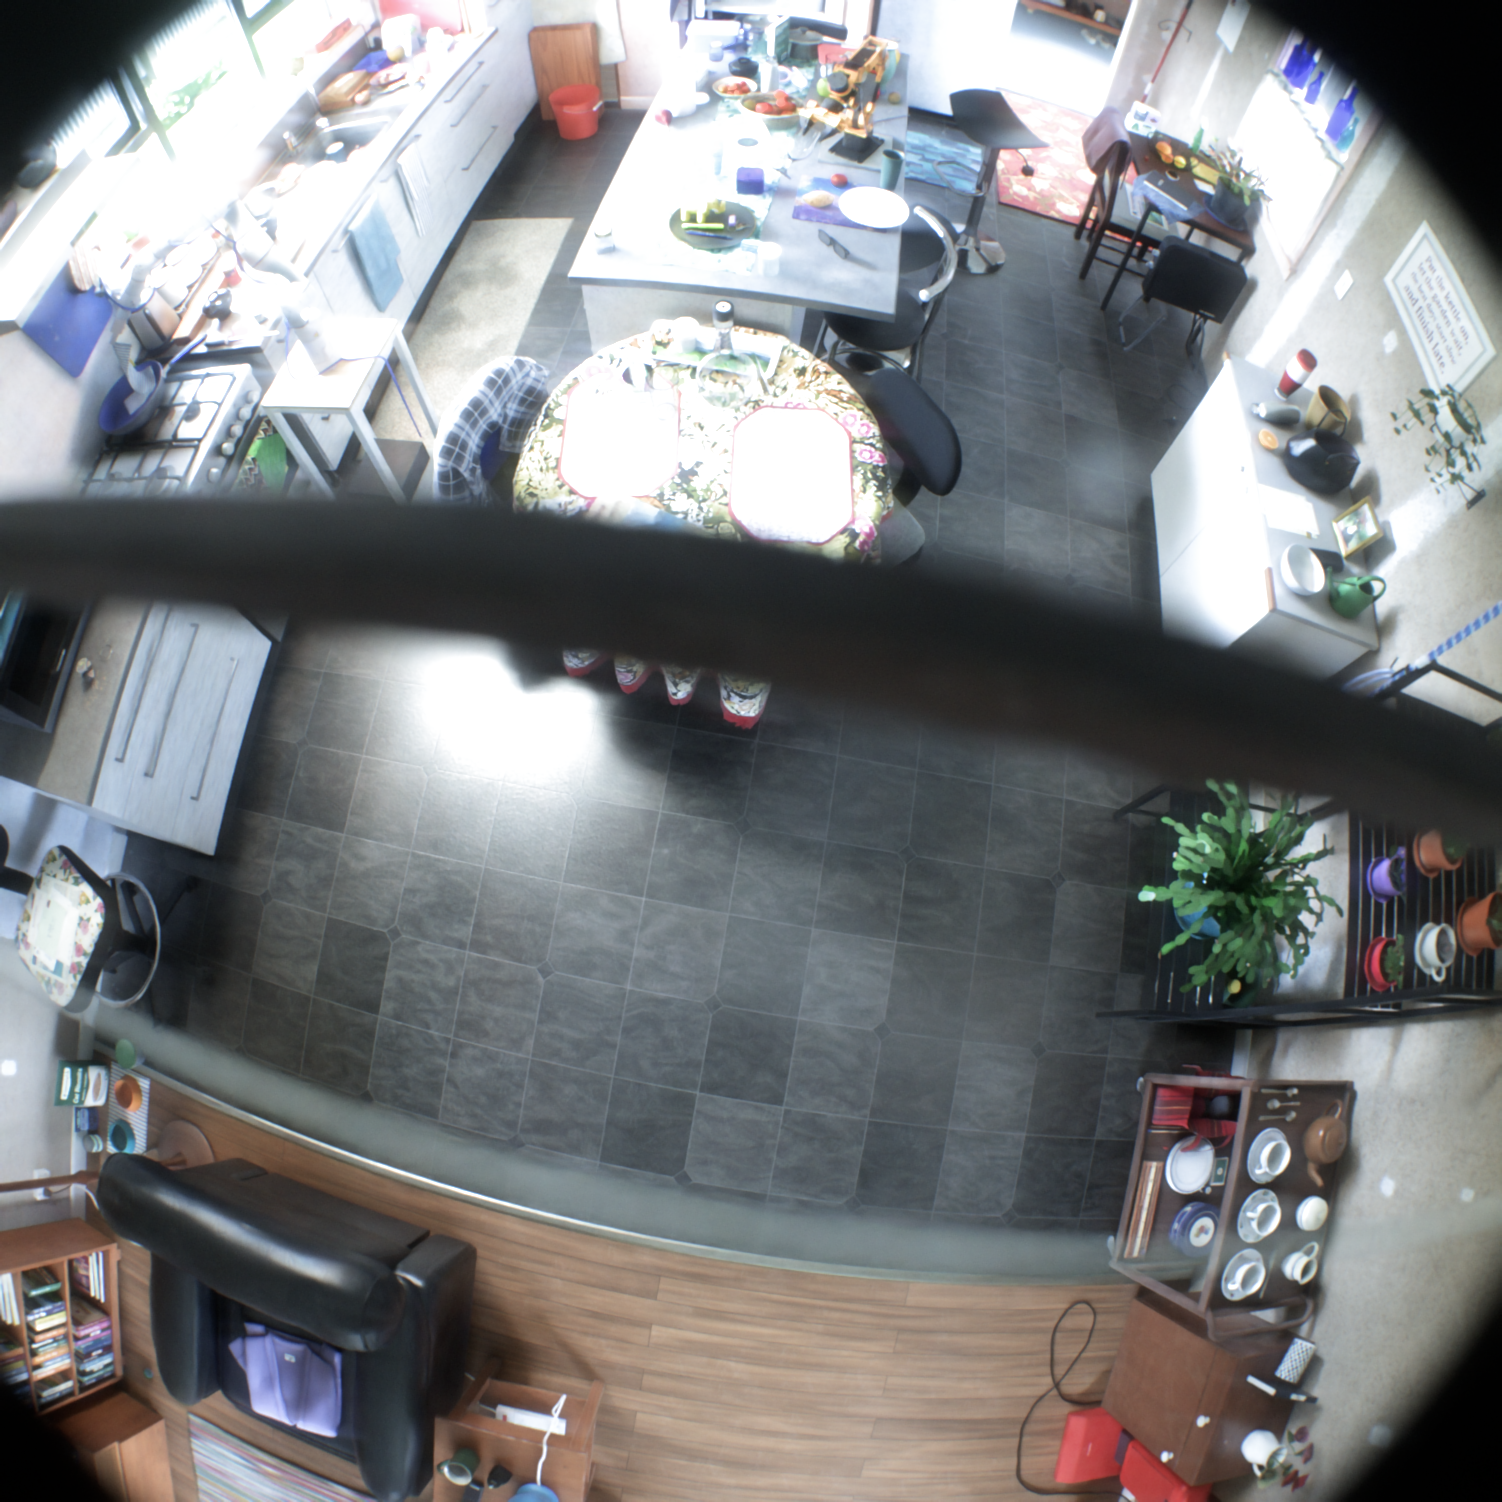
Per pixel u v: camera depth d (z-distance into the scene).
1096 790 2.690
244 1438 2.040
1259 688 0.159
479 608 0.175
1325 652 2.084
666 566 0.163
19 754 1.762
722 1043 2.490
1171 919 2.203
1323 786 0.174
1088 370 3.156
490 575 0.164
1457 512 1.516
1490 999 1.233
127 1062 2.324
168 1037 2.440
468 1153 2.390
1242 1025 2.388
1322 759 0.160
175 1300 1.666
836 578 0.163
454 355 3.128
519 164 3.509
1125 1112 2.423
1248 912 1.871
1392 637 1.871
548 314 3.187
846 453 2.122
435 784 2.678
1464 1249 1.074
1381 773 0.158
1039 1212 2.347
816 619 0.161
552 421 2.146
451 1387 1.967
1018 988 2.530
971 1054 2.480
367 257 2.446
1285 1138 1.709
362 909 2.574
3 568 0.181
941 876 2.618
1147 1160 2.261
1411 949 1.265
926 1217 2.352
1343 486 1.973
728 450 2.123
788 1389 2.202
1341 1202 1.637
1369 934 1.639
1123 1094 2.438
